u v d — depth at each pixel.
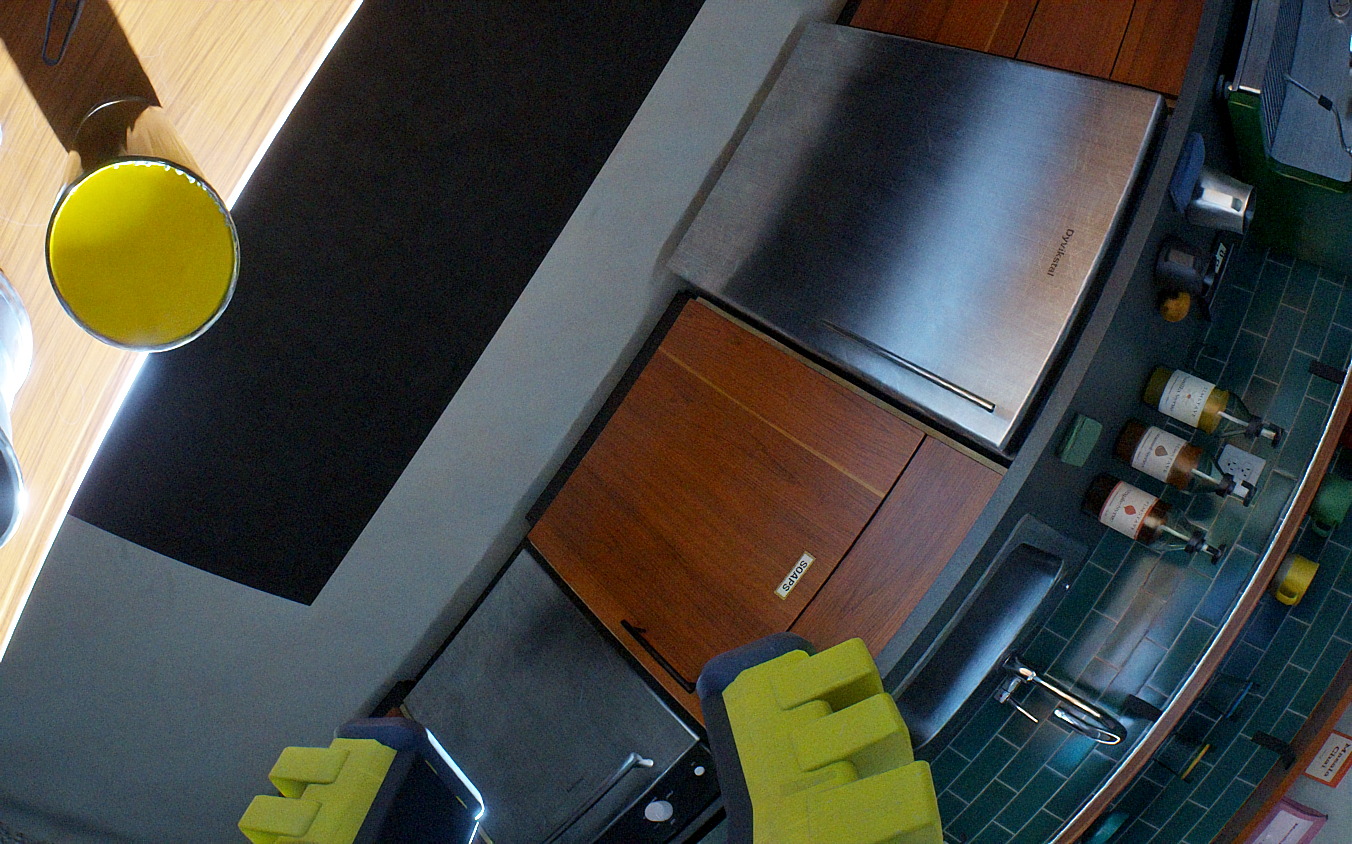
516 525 1.705
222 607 1.436
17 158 0.364
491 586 1.696
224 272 0.277
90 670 1.319
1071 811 0.871
